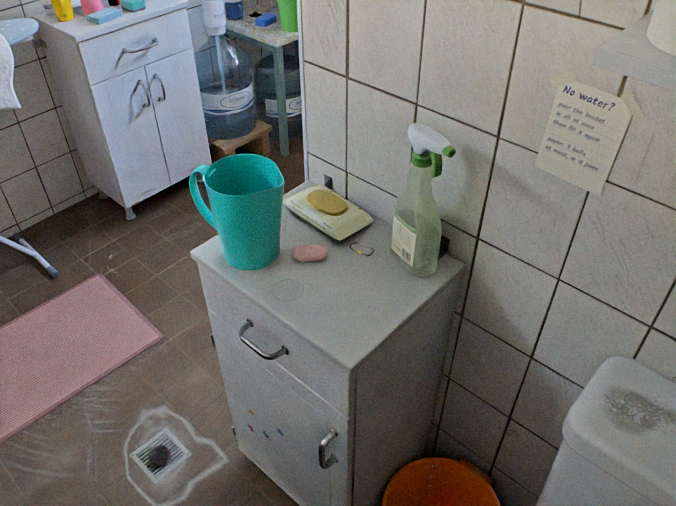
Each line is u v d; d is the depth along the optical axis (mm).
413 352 1099
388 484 1343
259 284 1042
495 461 1347
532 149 866
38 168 2356
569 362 1029
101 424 1732
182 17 2170
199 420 1744
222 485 1589
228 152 2627
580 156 815
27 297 2134
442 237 1092
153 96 2235
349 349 930
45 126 2298
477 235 1032
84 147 2367
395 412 1183
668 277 814
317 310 994
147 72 2167
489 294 1085
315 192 1182
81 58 1959
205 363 1905
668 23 541
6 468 1622
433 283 1041
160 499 1558
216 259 1092
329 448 1138
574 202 861
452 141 965
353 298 1015
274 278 1053
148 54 2135
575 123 796
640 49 560
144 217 2489
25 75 2147
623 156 773
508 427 1248
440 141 879
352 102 1081
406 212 998
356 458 1134
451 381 1309
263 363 1151
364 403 1029
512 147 889
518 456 1275
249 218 979
